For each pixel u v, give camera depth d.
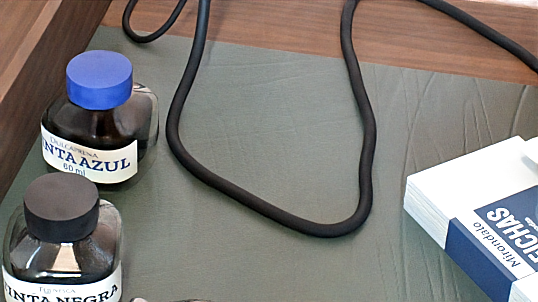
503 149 0.738
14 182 0.734
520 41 0.861
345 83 0.817
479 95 0.813
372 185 0.736
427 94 0.812
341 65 0.832
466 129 0.786
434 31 0.867
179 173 0.745
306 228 0.705
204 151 0.761
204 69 0.824
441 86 0.819
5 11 0.856
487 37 0.859
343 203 0.730
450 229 0.692
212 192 0.733
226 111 0.791
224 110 0.792
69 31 0.795
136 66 0.824
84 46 0.832
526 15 0.886
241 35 0.855
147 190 0.733
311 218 0.719
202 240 0.703
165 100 0.797
